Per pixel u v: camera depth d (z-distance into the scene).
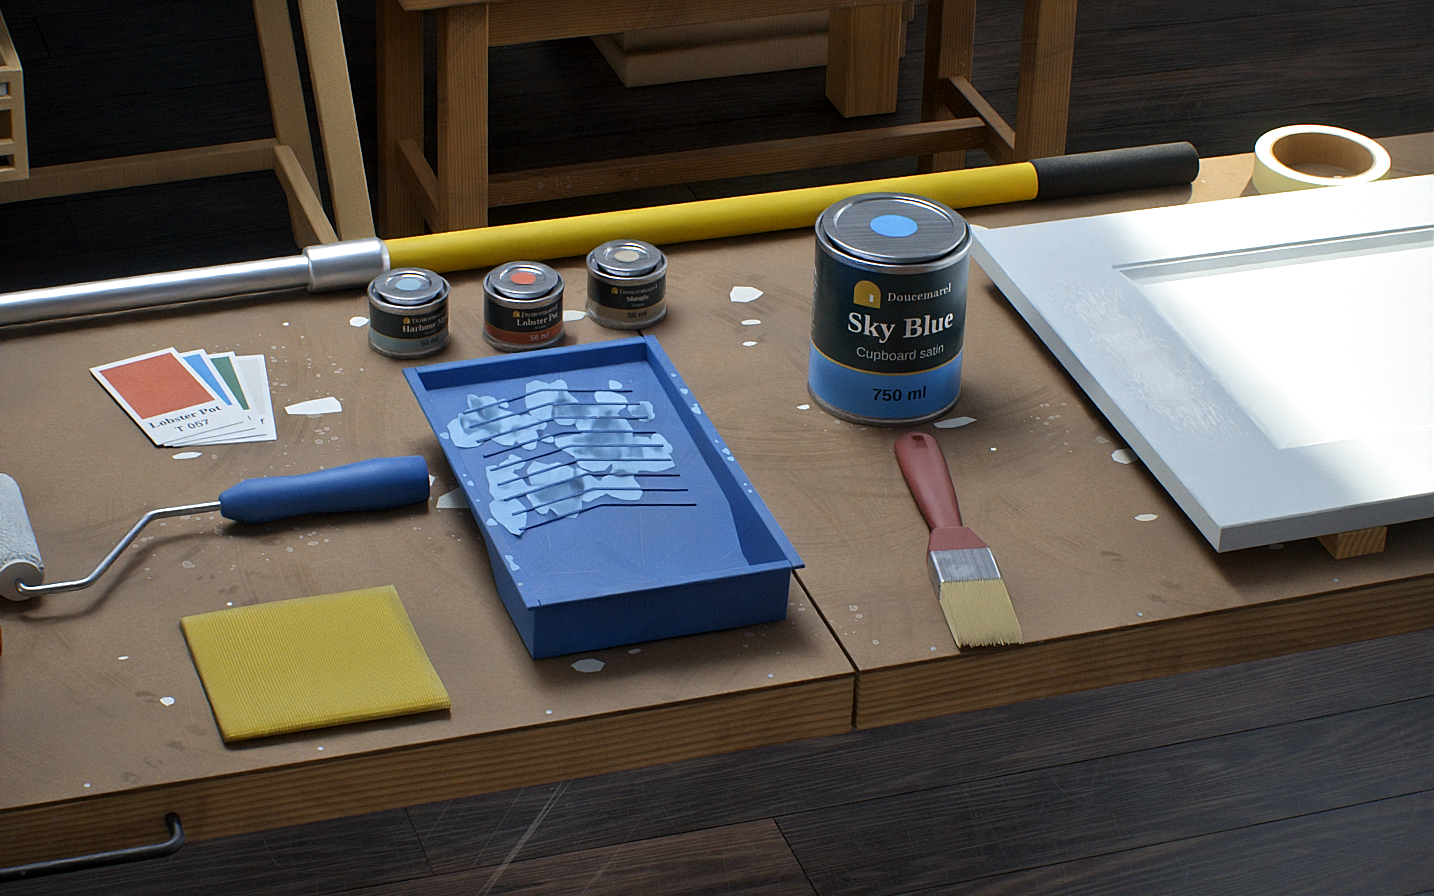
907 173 4.268
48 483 2.201
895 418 2.288
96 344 2.352
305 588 2.109
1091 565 2.157
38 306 2.352
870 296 2.244
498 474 2.173
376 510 2.186
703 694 2.028
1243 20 4.697
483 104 3.693
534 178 3.927
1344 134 2.632
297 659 2.037
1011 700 2.102
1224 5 4.737
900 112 4.413
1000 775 3.227
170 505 2.183
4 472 2.210
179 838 1.930
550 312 2.352
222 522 2.169
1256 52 4.609
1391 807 3.199
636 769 3.219
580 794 3.183
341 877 3.068
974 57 4.562
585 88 4.444
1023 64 3.919
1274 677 3.374
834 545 2.168
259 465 2.227
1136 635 2.108
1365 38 4.664
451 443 2.169
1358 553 2.174
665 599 2.052
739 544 2.151
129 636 2.059
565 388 2.256
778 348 2.375
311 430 2.265
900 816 3.170
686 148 4.307
